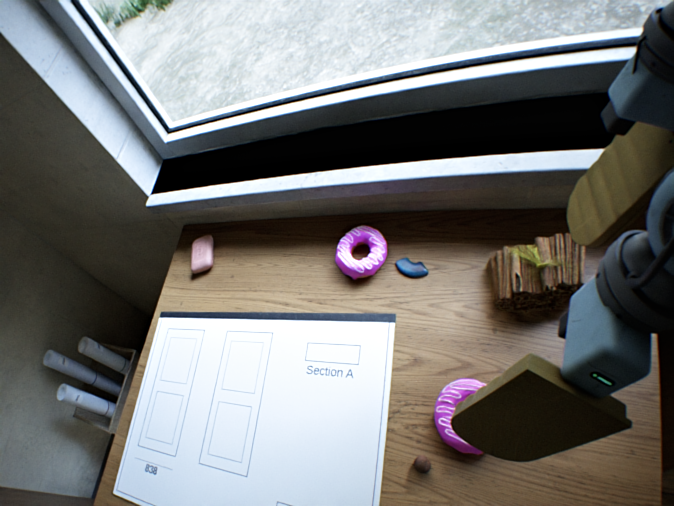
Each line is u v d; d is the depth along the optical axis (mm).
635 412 450
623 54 457
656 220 193
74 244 1487
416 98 644
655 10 257
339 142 734
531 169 525
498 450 390
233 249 940
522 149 542
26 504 1375
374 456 607
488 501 509
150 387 909
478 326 599
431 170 610
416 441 587
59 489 1705
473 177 576
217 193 863
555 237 525
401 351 649
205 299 927
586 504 447
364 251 756
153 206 981
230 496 708
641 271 210
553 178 519
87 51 774
